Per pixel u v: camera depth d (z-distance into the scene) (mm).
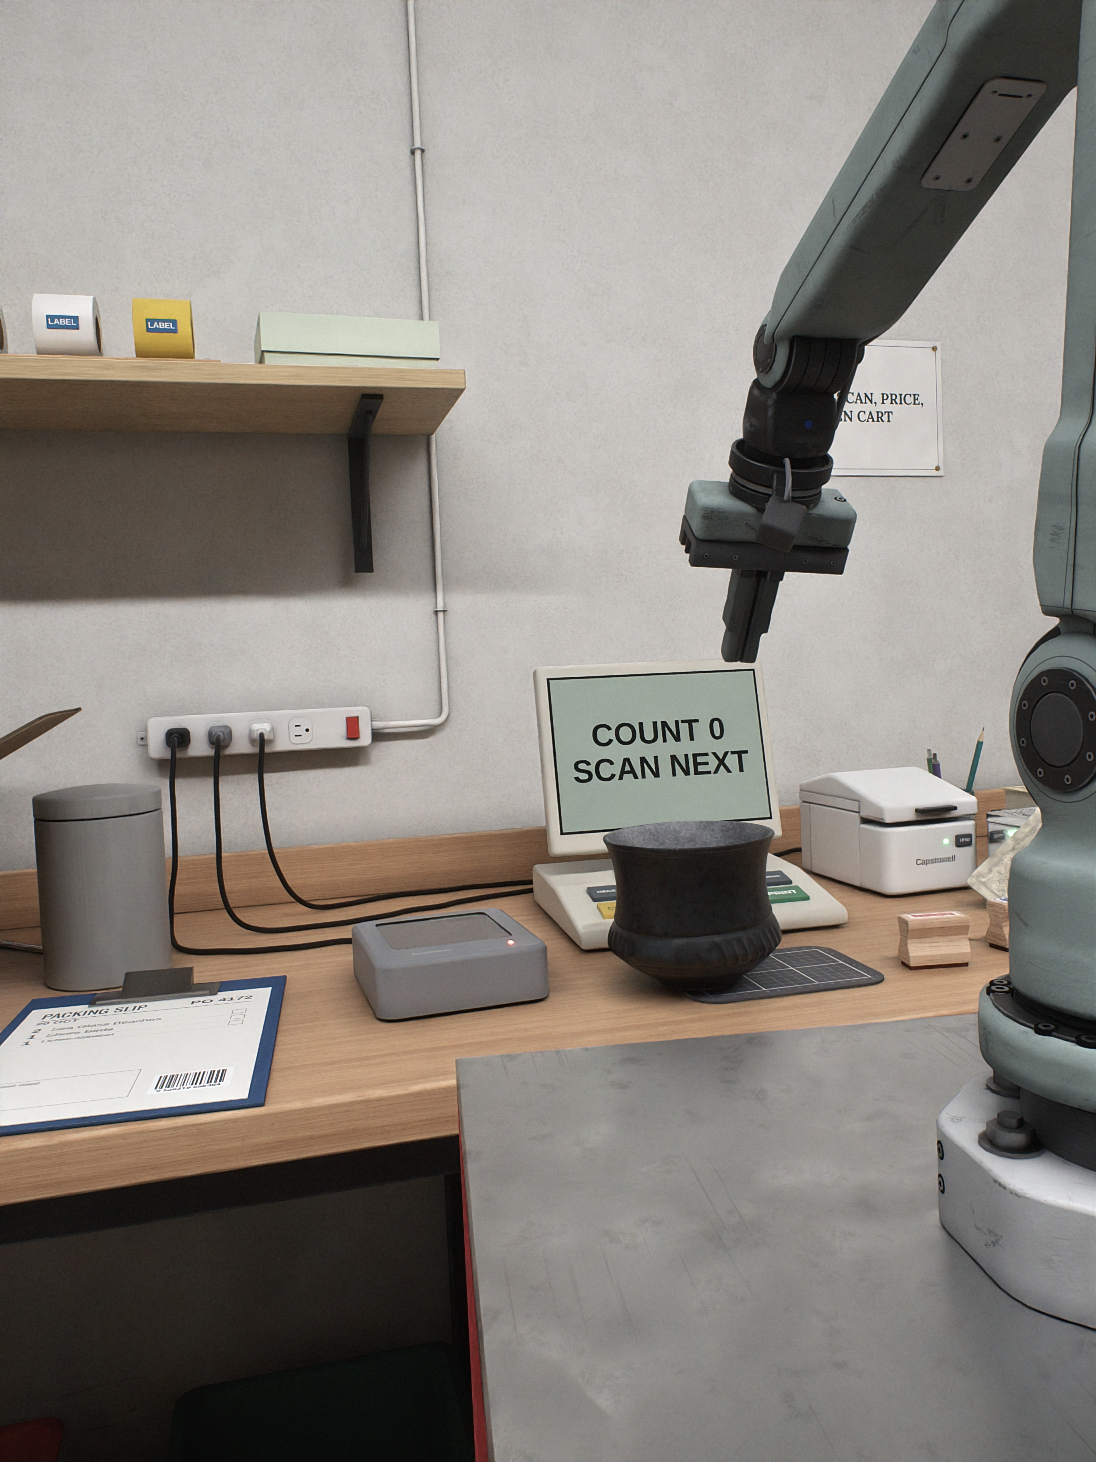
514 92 1461
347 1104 744
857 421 1610
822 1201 505
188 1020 914
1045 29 471
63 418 1257
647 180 1514
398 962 897
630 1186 527
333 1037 867
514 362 1477
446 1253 1504
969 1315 413
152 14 1341
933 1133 571
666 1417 365
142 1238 1399
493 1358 400
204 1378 1426
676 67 1518
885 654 1642
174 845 1241
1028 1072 432
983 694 1689
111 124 1335
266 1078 775
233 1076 780
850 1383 378
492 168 1458
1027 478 1694
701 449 1552
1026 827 1188
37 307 1157
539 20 1466
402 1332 1492
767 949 917
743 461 725
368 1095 749
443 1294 1505
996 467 1678
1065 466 423
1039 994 442
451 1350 1297
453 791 1479
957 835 1281
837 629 1619
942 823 1282
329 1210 1459
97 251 1336
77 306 1168
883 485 1629
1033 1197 413
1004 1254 426
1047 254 1686
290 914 1327
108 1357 1394
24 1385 1369
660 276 1525
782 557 759
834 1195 510
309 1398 1267
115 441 1351
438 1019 901
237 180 1375
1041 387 1693
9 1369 1364
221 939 1214
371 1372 1284
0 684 1329
